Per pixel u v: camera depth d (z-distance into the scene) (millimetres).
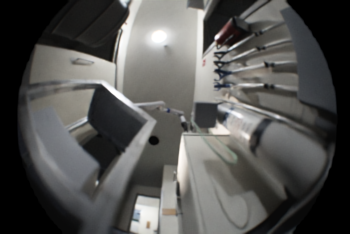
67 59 366
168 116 2522
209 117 477
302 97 88
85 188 100
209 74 1271
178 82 2243
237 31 361
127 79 2136
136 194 3015
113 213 69
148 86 2240
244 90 559
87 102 978
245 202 181
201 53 1612
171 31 1740
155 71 2123
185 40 1855
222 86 684
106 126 509
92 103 416
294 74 131
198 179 328
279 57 188
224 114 425
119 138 539
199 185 297
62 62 307
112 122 502
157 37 1719
